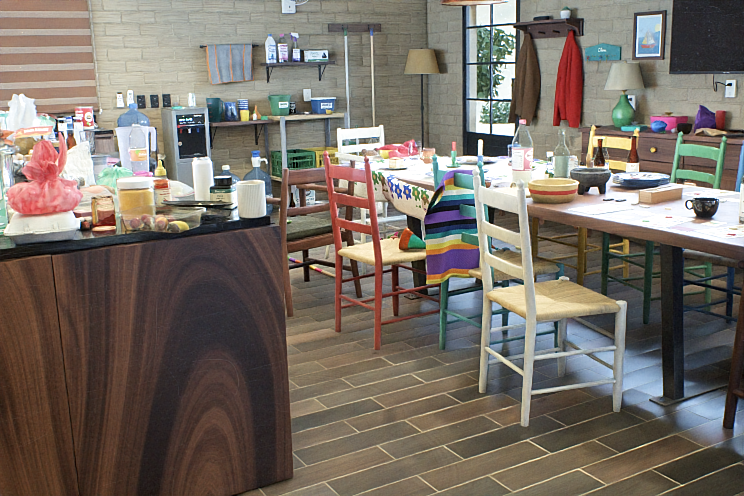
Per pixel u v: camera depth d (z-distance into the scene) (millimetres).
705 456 2892
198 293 2524
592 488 2699
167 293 2474
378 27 8356
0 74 6656
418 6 8571
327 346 4131
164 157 7149
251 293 2615
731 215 3246
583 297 3287
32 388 2324
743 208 3061
